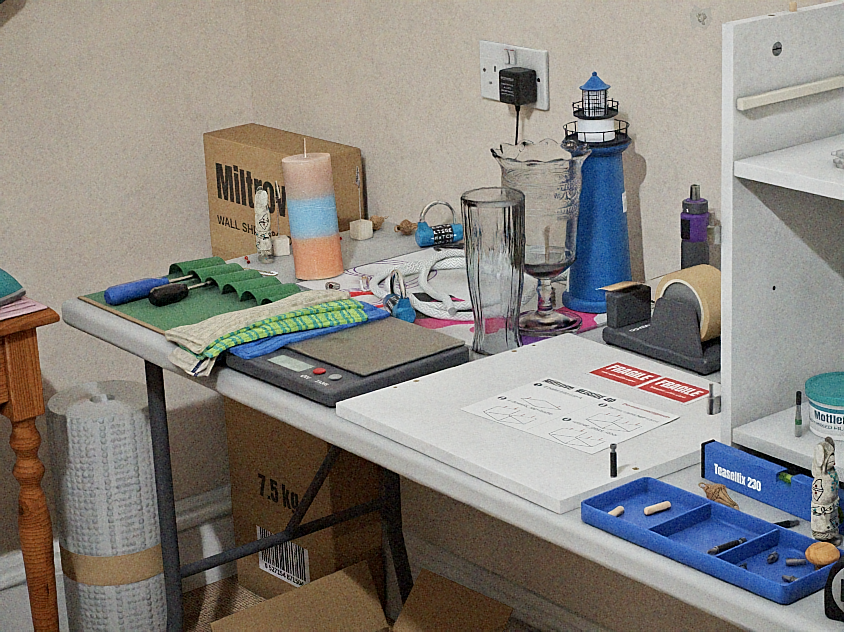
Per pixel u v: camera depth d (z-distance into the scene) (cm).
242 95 346.0
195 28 337.1
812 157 204.3
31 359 279.9
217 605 353.6
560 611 309.5
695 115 262.9
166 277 284.4
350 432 232.0
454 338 250.3
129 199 336.4
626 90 272.2
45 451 337.0
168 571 294.3
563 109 283.3
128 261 338.9
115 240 336.4
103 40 326.6
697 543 196.3
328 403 236.8
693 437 219.6
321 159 283.4
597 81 261.2
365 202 327.3
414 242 305.3
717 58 257.4
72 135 326.9
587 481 209.1
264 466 344.7
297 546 342.6
